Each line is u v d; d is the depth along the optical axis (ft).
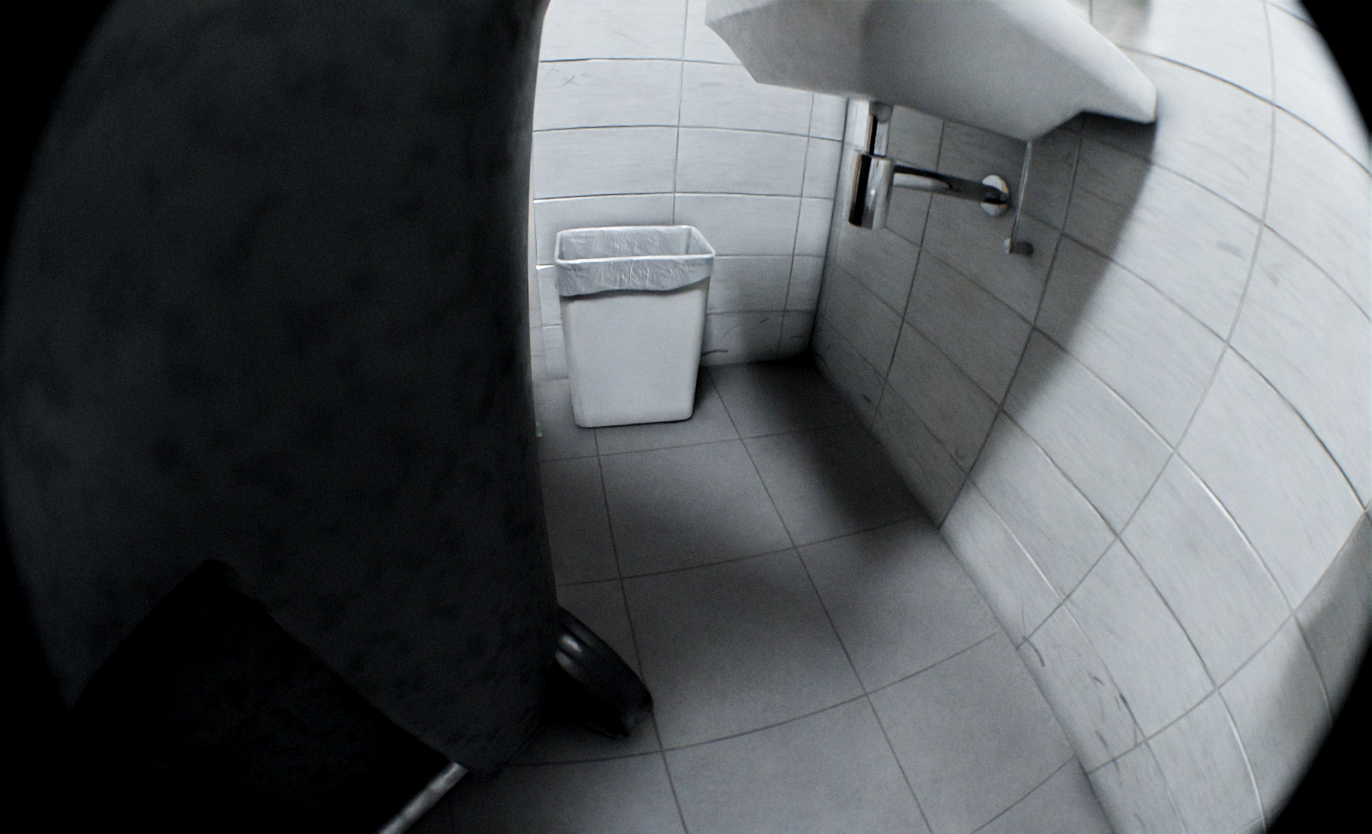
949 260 2.526
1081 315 1.682
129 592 0.174
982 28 0.810
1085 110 1.078
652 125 2.996
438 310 0.536
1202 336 1.052
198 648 0.331
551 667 1.226
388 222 0.417
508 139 0.564
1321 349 0.456
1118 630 1.397
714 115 3.050
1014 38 0.816
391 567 0.573
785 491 3.092
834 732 1.791
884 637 2.219
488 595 0.819
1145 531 1.343
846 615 2.342
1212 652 0.827
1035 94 1.029
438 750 0.793
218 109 0.185
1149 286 1.289
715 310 3.963
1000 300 2.192
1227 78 0.549
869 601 2.413
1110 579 1.505
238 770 0.410
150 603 0.204
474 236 0.557
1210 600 0.922
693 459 3.289
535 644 1.080
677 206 3.388
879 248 3.187
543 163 2.954
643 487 3.047
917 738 1.719
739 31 1.695
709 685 2.002
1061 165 1.598
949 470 2.713
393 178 0.399
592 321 2.966
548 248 3.314
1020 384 2.115
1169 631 1.102
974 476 2.495
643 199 3.296
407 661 0.642
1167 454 1.254
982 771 1.499
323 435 0.426
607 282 2.817
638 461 3.236
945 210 2.473
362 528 0.510
